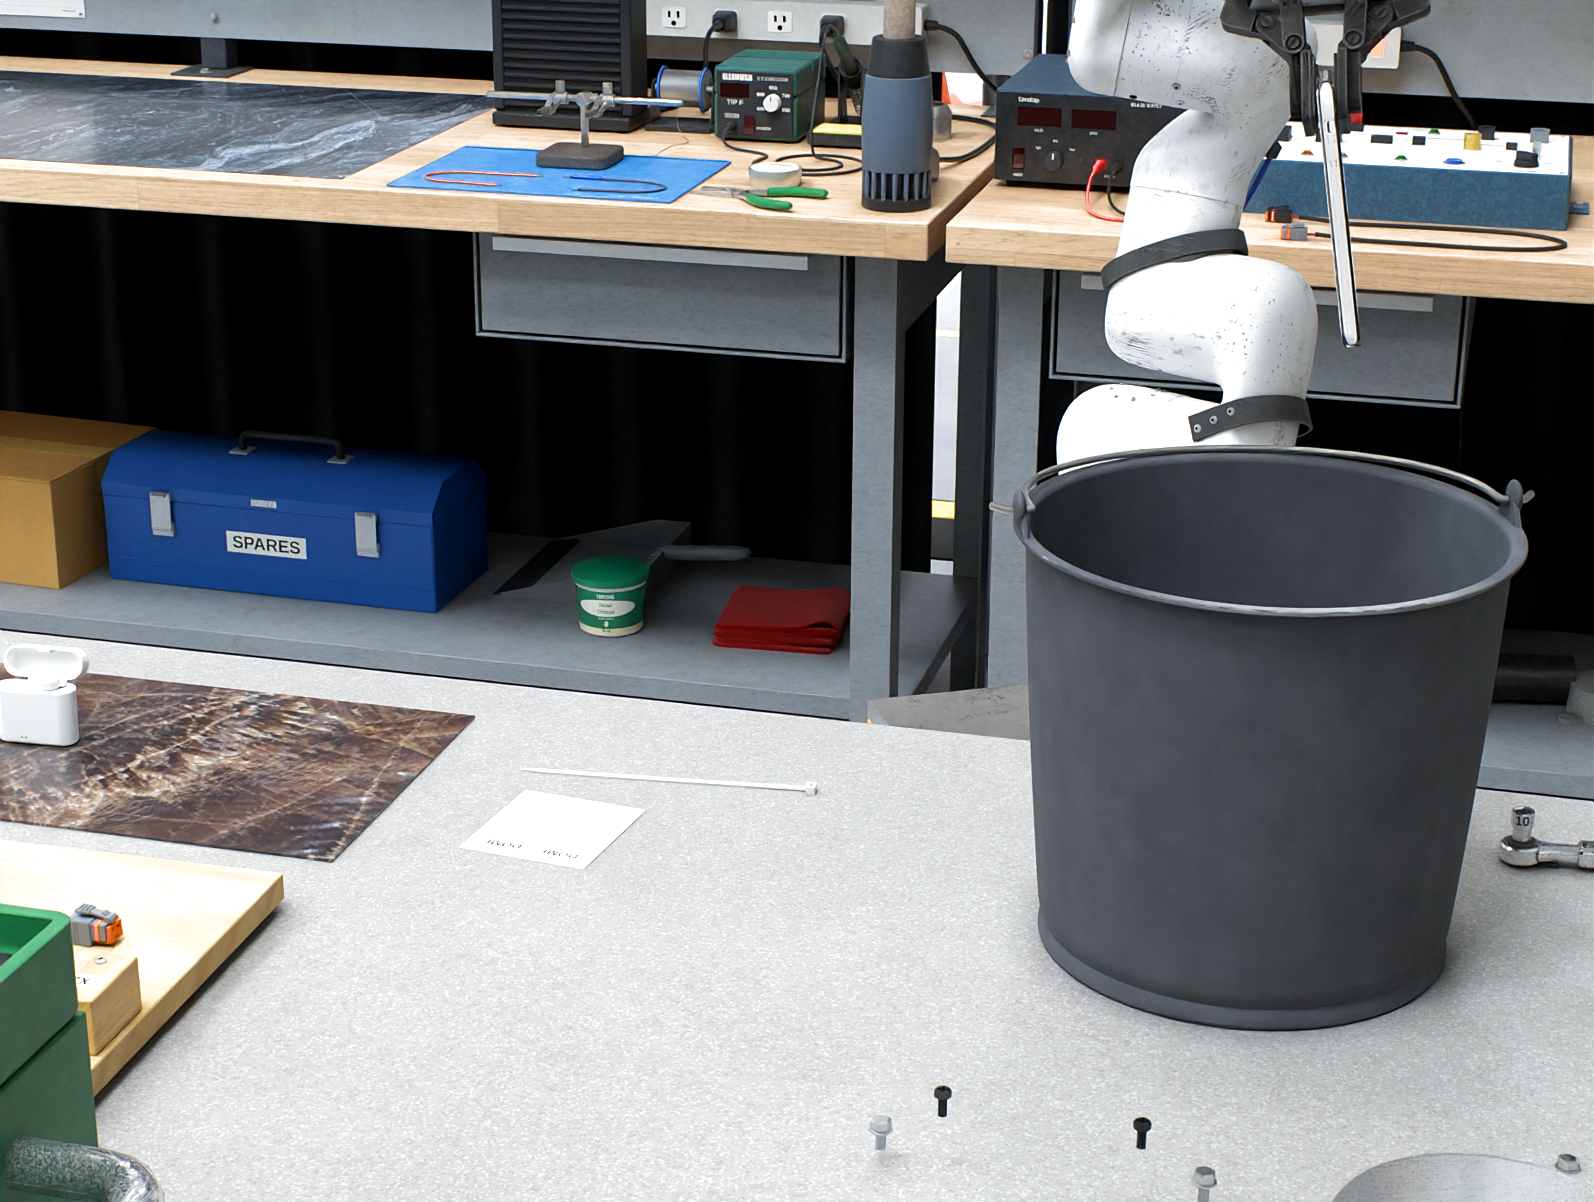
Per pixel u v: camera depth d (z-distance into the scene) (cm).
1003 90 321.6
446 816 186.0
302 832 183.0
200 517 383.0
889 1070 154.2
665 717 202.6
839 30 368.4
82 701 204.5
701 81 355.4
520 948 167.9
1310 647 148.7
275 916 171.9
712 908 173.1
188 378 443.5
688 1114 149.7
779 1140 147.2
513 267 329.0
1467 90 355.8
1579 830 184.6
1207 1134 147.9
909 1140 147.2
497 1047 156.5
